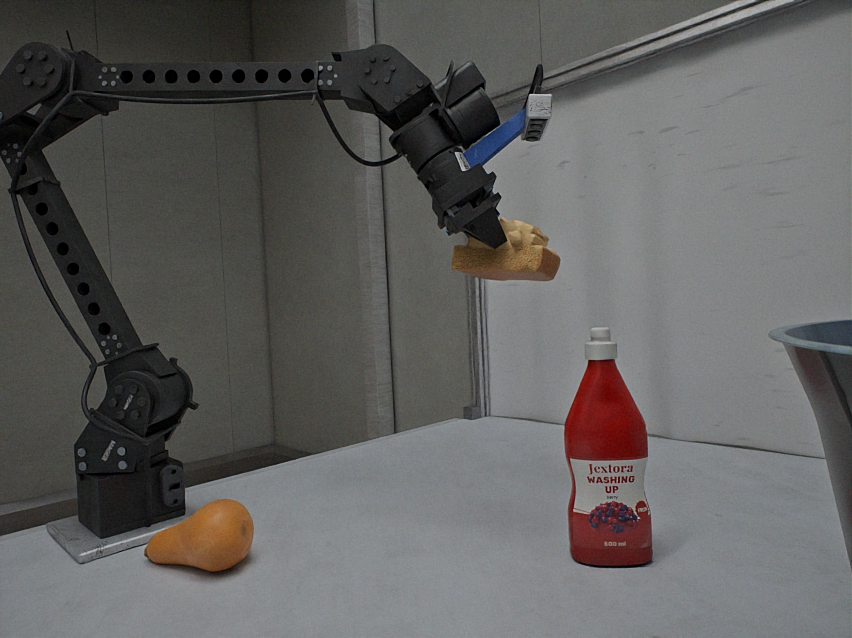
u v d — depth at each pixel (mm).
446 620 468
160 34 3386
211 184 3585
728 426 958
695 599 481
